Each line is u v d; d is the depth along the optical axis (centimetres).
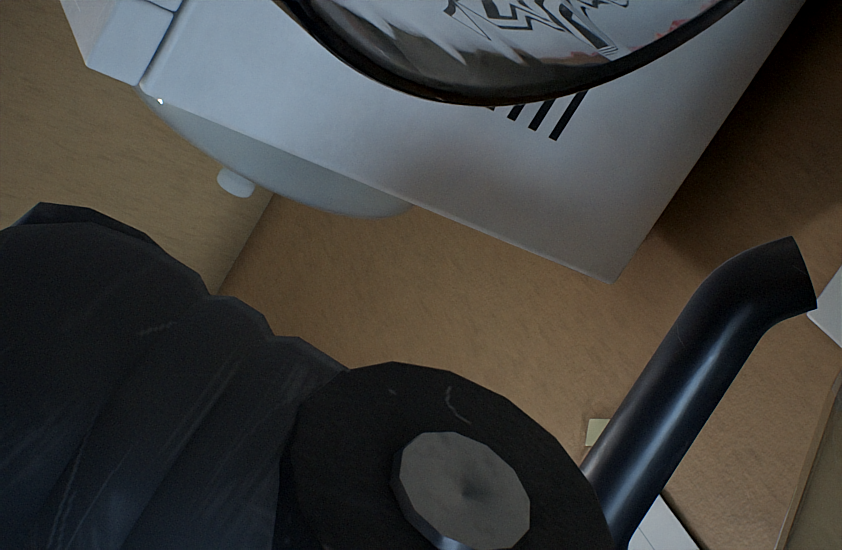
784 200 80.7
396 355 109.3
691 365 26.8
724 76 79.5
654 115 79.0
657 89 78.2
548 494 5.4
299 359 5.5
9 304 5.0
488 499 5.2
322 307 121.5
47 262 5.2
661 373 27.2
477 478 5.2
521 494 5.3
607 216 81.6
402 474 5.0
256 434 5.0
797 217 79.5
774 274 26.2
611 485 27.6
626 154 79.7
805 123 81.3
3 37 118.7
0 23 118.0
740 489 76.5
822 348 75.0
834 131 79.3
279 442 5.0
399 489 5.0
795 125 81.9
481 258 104.0
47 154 125.7
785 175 81.3
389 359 110.0
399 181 74.8
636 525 28.2
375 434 5.2
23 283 5.1
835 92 80.1
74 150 126.5
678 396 27.0
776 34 79.3
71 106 124.2
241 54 67.5
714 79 79.3
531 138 76.6
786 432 75.2
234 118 69.2
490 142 75.8
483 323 101.2
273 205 136.0
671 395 27.0
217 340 5.3
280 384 5.2
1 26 118.1
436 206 76.6
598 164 79.4
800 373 75.7
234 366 5.2
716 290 26.6
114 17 64.2
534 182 78.3
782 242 26.6
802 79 82.6
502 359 97.9
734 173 84.8
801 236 78.8
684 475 80.3
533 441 5.6
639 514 28.0
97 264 5.3
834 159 78.6
